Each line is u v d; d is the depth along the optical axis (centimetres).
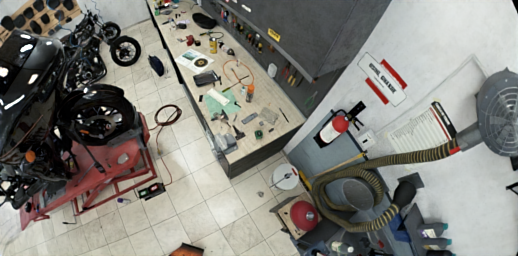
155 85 271.0
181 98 261.1
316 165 169.3
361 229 74.0
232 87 164.7
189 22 220.8
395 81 63.3
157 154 218.0
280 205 180.8
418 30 39.4
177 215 185.6
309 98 131.0
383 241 98.9
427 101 49.5
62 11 197.1
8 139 31.2
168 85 272.0
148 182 199.9
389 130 78.1
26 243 106.1
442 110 42.6
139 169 206.1
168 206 189.3
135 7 326.0
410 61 50.7
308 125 155.1
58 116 77.3
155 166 210.3
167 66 293.1
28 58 36.2
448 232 40.9
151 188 182.4
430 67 41.9
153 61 250.3
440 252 39.7
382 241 100.1
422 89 50.2
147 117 242.2
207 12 230.5
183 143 228.0
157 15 234.5
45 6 154.8
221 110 151.7
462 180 35.2
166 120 242.0
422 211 62.6
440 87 39.7
